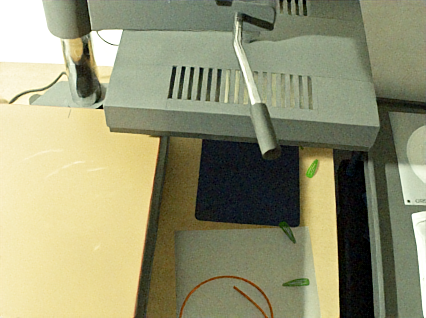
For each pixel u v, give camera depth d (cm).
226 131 109.4
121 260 101.5
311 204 132.8
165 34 117.7
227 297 118.9
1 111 121.4
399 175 140.5
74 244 103.1
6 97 150.4
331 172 138.2
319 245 126.5
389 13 135.4
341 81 111.1
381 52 146.1
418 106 152.9
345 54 115.7
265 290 120.0
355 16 123.1
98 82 130.8
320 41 117.7
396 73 151.6
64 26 110.6
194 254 124.7
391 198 136.4
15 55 157.3
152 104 106.4
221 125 108.1
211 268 122.8
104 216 106.8
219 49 115.4
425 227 128.5
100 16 109.9
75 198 108.9
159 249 125.3
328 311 117.2
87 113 121.3
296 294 119.5
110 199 109.0
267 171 137.6
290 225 129.1
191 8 106.9
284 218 130.1
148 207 108.2
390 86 155.8
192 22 109.7
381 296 119.2
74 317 94.8
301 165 139.2
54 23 110.7
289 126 106.7
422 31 138.6
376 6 134.2
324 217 130.8
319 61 114.2
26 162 113.5
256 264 123.6
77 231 104.7
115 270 100.3
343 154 182.2
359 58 115.2
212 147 141.5
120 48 115.1
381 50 145.6
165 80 110.0
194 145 142.1
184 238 127.0
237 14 106.4
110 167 113.3
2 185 110.1
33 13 144.4
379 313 117.4
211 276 121.7
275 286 120.6
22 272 99.3
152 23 110.6
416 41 141.6
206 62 113.1
